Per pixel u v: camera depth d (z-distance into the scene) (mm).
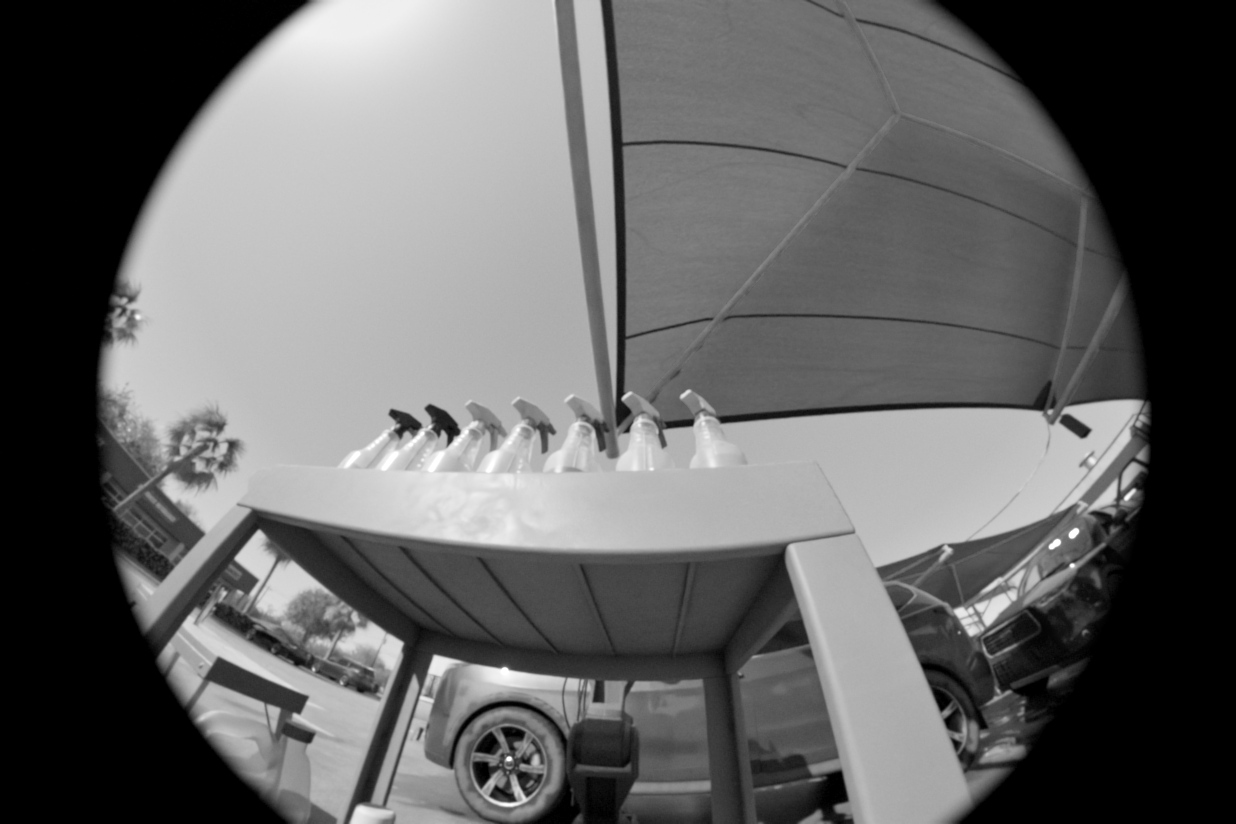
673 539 252
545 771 1213
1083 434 1889
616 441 2743
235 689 322
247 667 399
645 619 479
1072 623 1099
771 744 1252
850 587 190
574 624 509
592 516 280
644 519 273
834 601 184
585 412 575
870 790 82
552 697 1606
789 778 1074
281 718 405
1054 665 1096
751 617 450
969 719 949
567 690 1654
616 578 389
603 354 2263
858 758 98
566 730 1420
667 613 461
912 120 1587
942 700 1145
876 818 70
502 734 1394
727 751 432
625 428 2909
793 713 1368
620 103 1432
